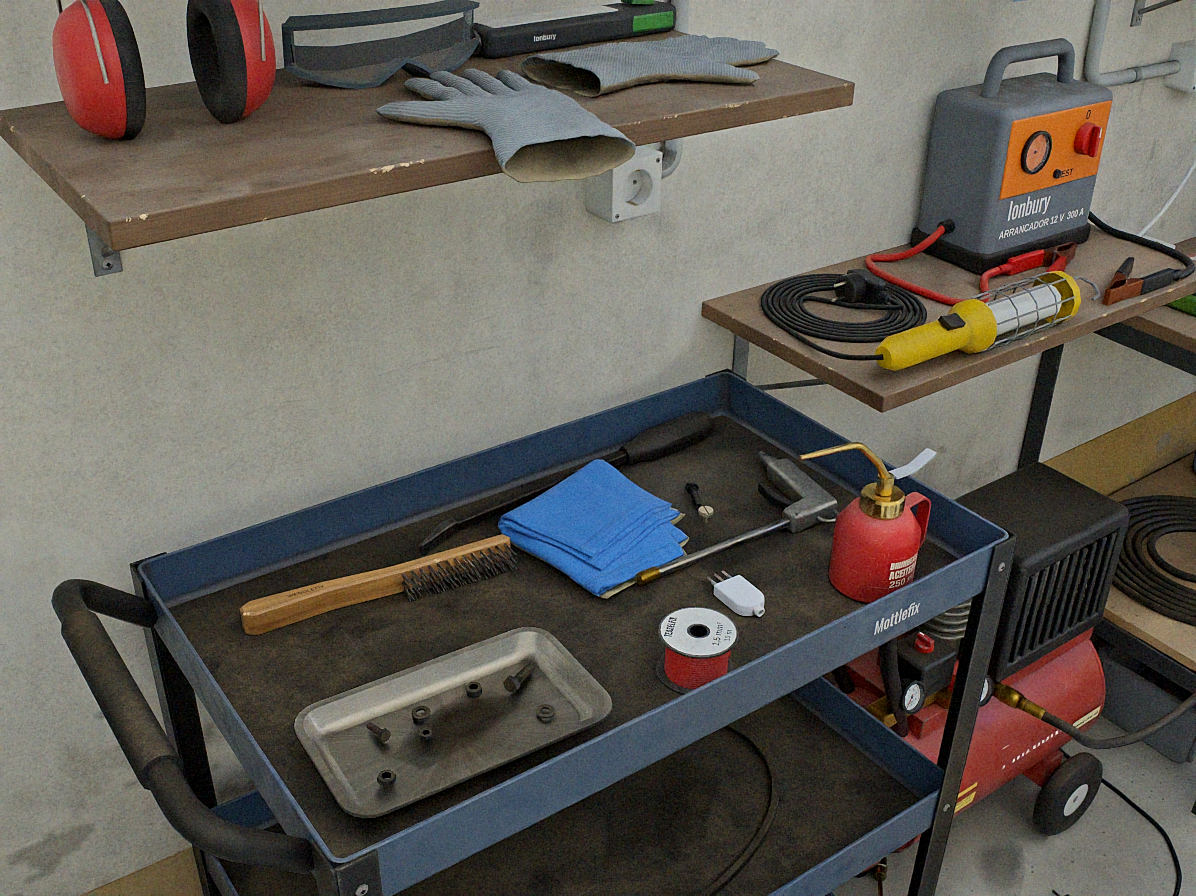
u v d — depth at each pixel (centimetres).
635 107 95.4
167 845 138.1
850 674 178.5
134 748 87.2
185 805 82.8
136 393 113.3
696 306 151.0
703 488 137.5
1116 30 177.4
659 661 111.7
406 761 99.7
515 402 140.6
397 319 126.6
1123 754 214.3
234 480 123.3
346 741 101.5
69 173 80.1
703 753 148.3
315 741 100.7
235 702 106.3
